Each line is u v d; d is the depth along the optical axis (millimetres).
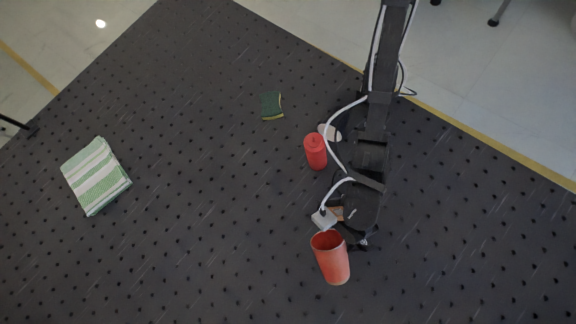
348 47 1905
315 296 800
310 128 960
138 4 2328
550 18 1760
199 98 1064
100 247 934
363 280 792
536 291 727
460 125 1629
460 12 1866
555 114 1573
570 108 1571
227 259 863
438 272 772
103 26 2306
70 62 2233
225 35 1142
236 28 1145
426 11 1906
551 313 708
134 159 1021
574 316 700
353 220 557
